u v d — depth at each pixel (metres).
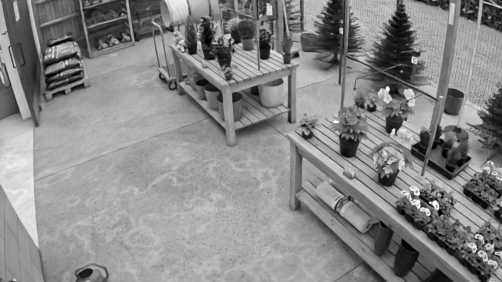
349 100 4.483
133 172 3.452
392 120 2.466
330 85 4.862
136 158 3.649
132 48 6.782
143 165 3.543
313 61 5.615
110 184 3.302
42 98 5.162
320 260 2.486
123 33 6.910
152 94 4.907
